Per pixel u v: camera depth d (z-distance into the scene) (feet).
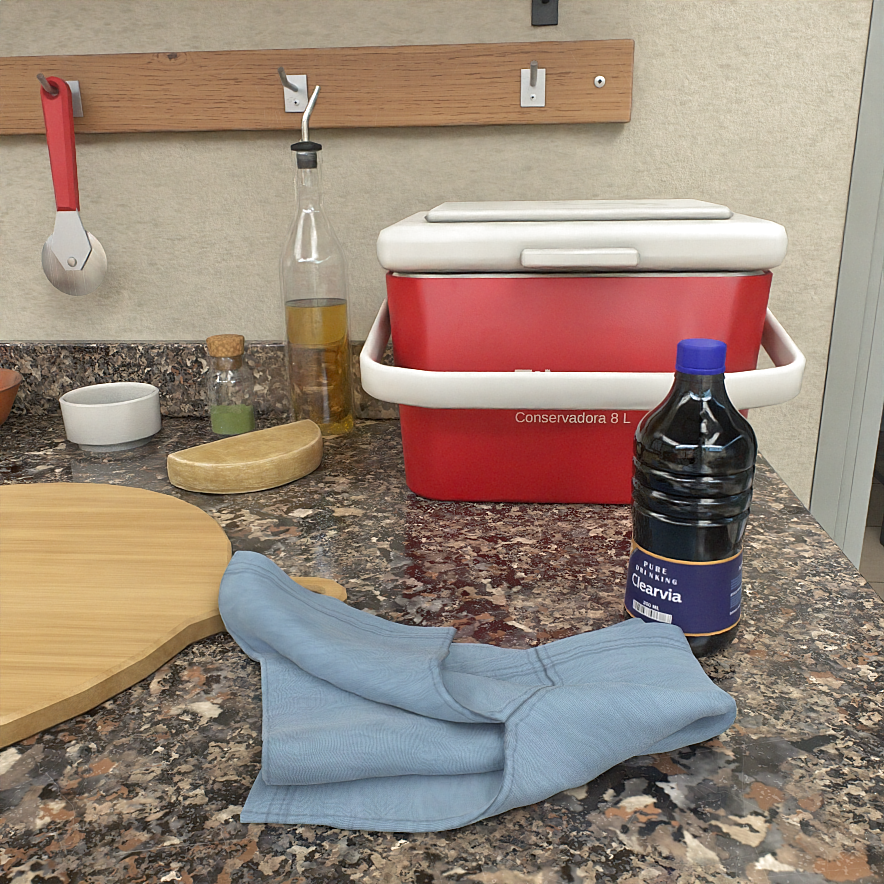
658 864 1.066
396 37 2.639
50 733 1.333
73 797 1.196
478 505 2.193
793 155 2.647
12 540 1.902
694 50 2.580
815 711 1.356
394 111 2.640
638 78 2.617
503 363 2.058
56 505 2.096
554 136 2.688
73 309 2.994
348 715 1.277
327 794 1.175
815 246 2.723
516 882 1.043
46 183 2.867
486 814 1.105
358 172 2.771
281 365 2.915
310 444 2.402
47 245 2.740
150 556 1.812
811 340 2.814
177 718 1.364
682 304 1.972
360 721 1.229
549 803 1.170
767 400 1.856
